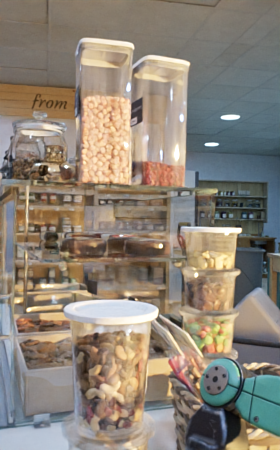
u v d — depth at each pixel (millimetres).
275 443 586
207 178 10519
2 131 5432
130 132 1271
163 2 3344
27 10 3535
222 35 3921
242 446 349
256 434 575
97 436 599
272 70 4800
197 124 7528
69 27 3809
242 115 6847
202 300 869
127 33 3910
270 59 4478
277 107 6334
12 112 5394
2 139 5432
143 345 552
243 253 5852
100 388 535
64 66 4789
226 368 366
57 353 1108
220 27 3760
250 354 2369
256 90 5538
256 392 343
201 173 10491
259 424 327
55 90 5494
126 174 958
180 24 3717
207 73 4934
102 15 3578
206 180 10317
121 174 954
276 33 3861
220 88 5479
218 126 7667
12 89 5395
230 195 10541
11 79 5269
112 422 536
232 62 4581
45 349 1096
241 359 2386
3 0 3380
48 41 4117
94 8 3462
